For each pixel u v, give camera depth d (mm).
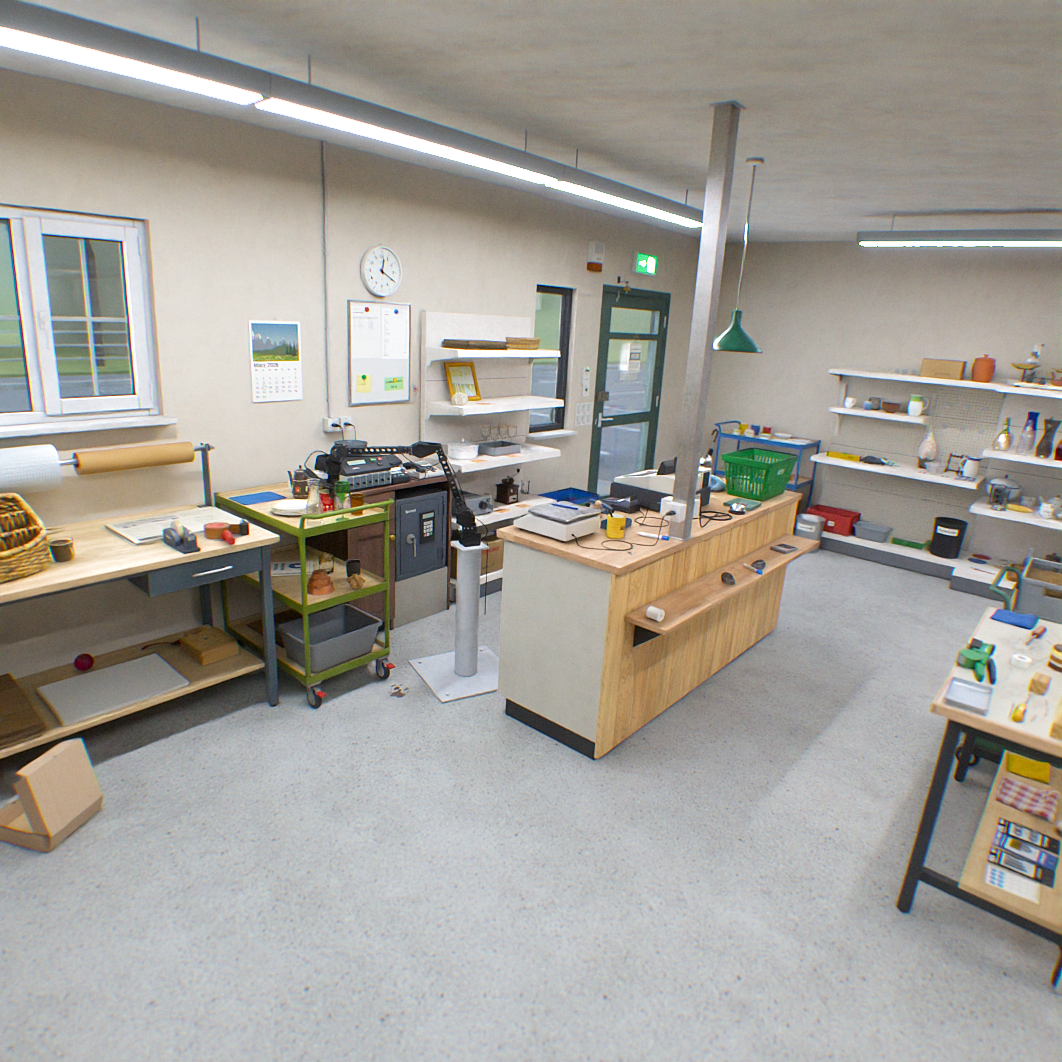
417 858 2441
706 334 2900
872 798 2885
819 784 2964
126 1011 1817
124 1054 1705
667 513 3064
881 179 3722
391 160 3958
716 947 2139
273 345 3672
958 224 4884
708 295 2861
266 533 3119
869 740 3311
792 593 5175
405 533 4130
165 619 3563
